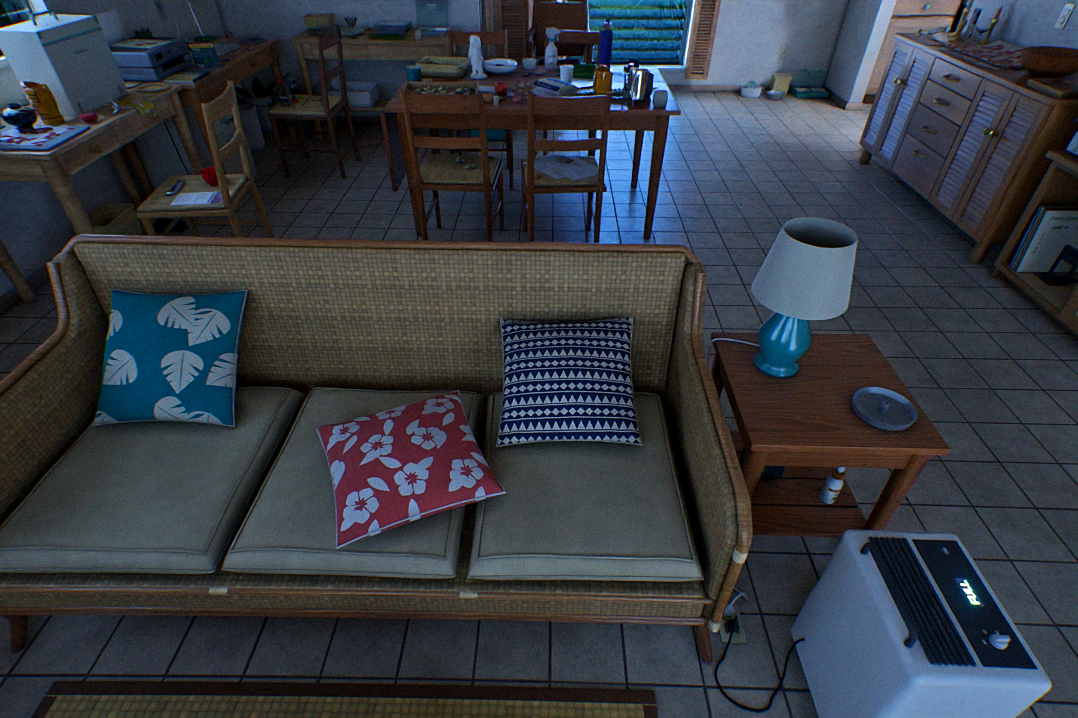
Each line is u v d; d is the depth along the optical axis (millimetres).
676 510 1505
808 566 1836
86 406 1787
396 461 1462
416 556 1410
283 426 1790
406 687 1550
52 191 3189
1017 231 2999
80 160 2695
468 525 1590
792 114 5455
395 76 4996
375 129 5112
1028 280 2976
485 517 1491
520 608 1484
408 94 2758
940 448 1464
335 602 1484
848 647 1324
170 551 1420
